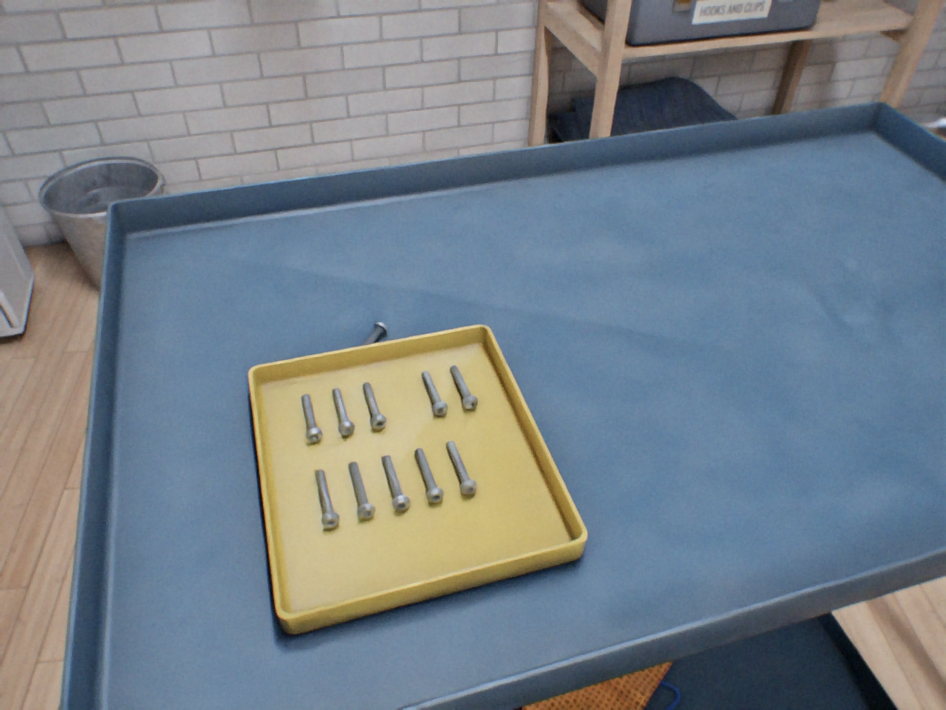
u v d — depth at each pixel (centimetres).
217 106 194.3
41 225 201.9
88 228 174.5
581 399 54.3
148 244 67.2
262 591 42.8
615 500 47.8
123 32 176.4
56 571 134.0
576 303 62.3
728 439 51.8
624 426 52.4
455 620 41.7
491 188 75.3
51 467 150.7
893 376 56.6
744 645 109.4
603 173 77.9
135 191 195.8
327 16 187.3
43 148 188.7
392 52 198.1
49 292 191.1
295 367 53.9
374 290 63.0
